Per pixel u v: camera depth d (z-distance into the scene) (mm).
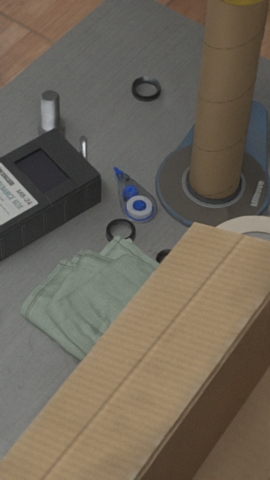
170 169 1196
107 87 1276
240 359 918
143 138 1232
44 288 1097
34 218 1113
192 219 1157
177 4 2622
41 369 1055
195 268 947
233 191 1170
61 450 841
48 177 1139
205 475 991
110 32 1330
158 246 1145
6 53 2508
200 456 971
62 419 863
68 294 1075
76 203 1146
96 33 1328
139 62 1302
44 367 1056
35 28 2559
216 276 933
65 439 848
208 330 890
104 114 1251
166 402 847
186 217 1158
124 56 1307
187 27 1339
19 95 1265
